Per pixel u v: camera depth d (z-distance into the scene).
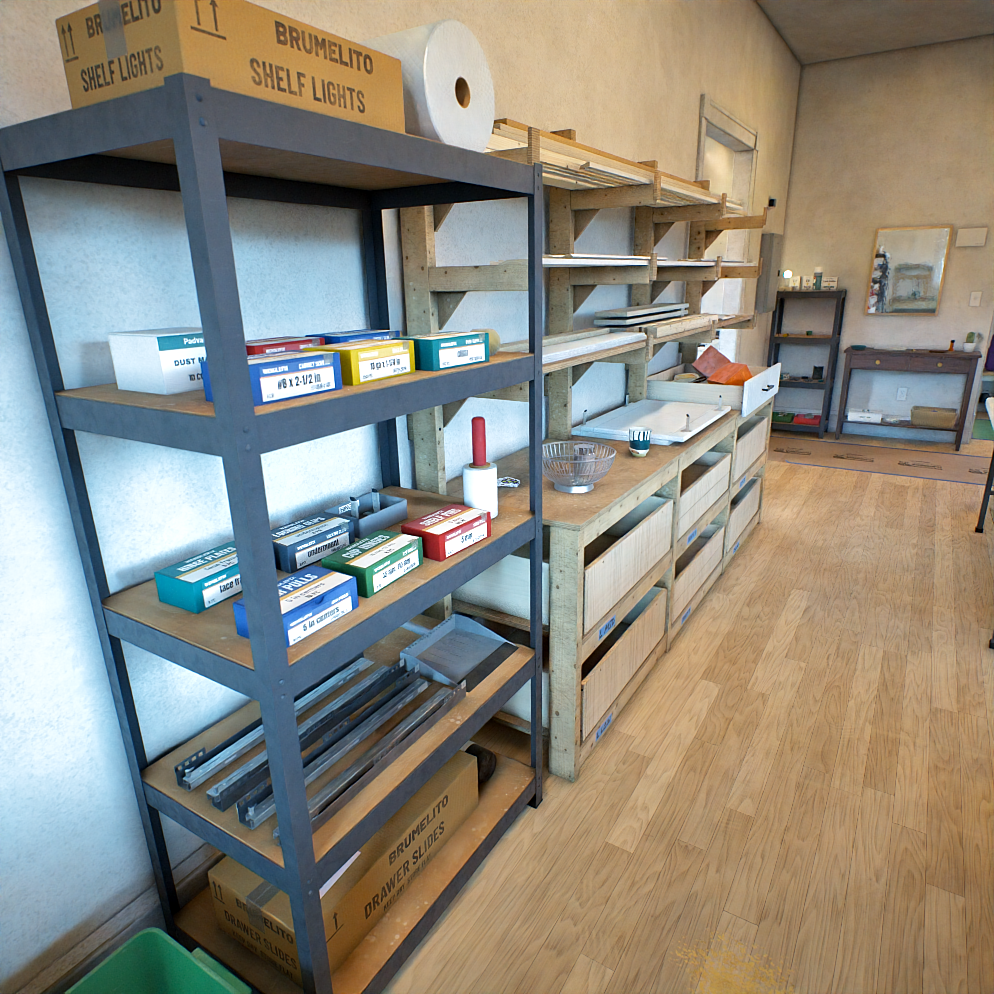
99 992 1.189
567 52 2.475
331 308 1.693
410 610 1.297
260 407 0.969
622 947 1.551
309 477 1.715
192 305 1.375
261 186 1.441
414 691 1.612
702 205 3.005
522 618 2.075
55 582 1.229
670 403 3.227
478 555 1.480
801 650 2.747
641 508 2.570
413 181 1.558
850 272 6.003
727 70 4.093
